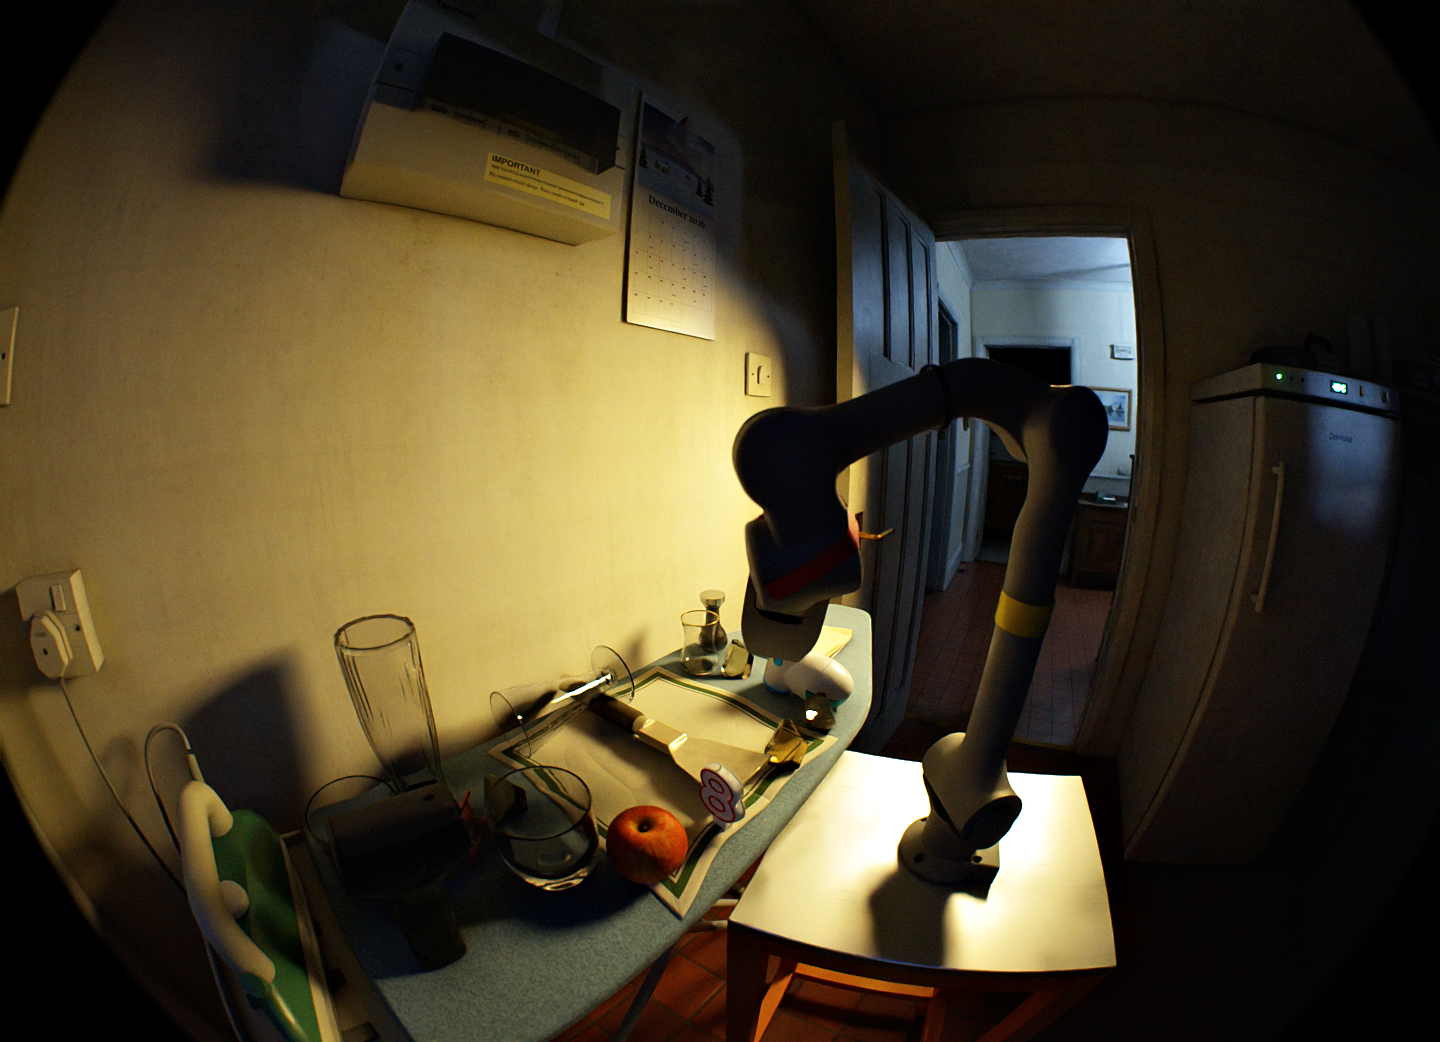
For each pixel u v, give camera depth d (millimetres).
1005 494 4675
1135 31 643
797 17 995
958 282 3231
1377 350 457
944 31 995
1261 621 607
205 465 241
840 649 752
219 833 146
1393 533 483
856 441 296
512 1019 145
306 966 105
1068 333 3350
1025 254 2895
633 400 688
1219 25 381
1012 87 1194
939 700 1929
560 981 189
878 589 1274
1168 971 335
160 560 198
